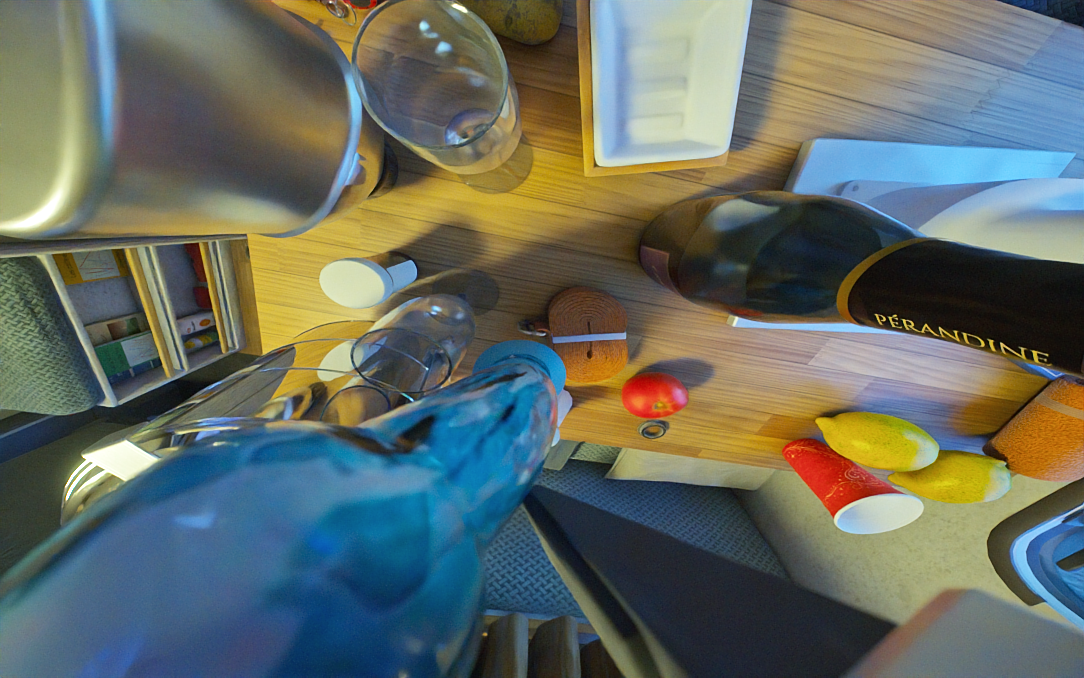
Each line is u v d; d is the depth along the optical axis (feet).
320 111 0.505
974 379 1.245
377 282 0.785
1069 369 0.259
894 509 1.175
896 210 0.771
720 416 1.351
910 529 1.831
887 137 0.851
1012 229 0.625
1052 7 1.357
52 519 2.337
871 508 1.223
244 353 4.359
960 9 0.727
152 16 0.285
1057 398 1.159
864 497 1.089
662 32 0.699
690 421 1.367
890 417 1.204
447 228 0.976
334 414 0.475
